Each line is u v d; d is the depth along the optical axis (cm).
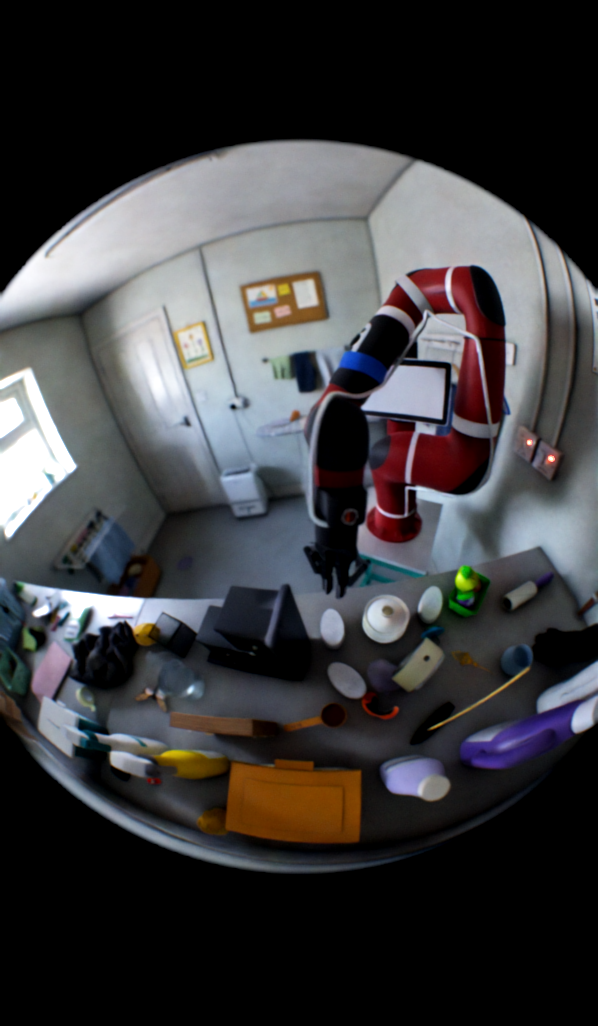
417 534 76.5
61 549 121.0
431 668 31.6
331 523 33.3
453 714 30.1
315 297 137.2
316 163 30.6
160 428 200.9
